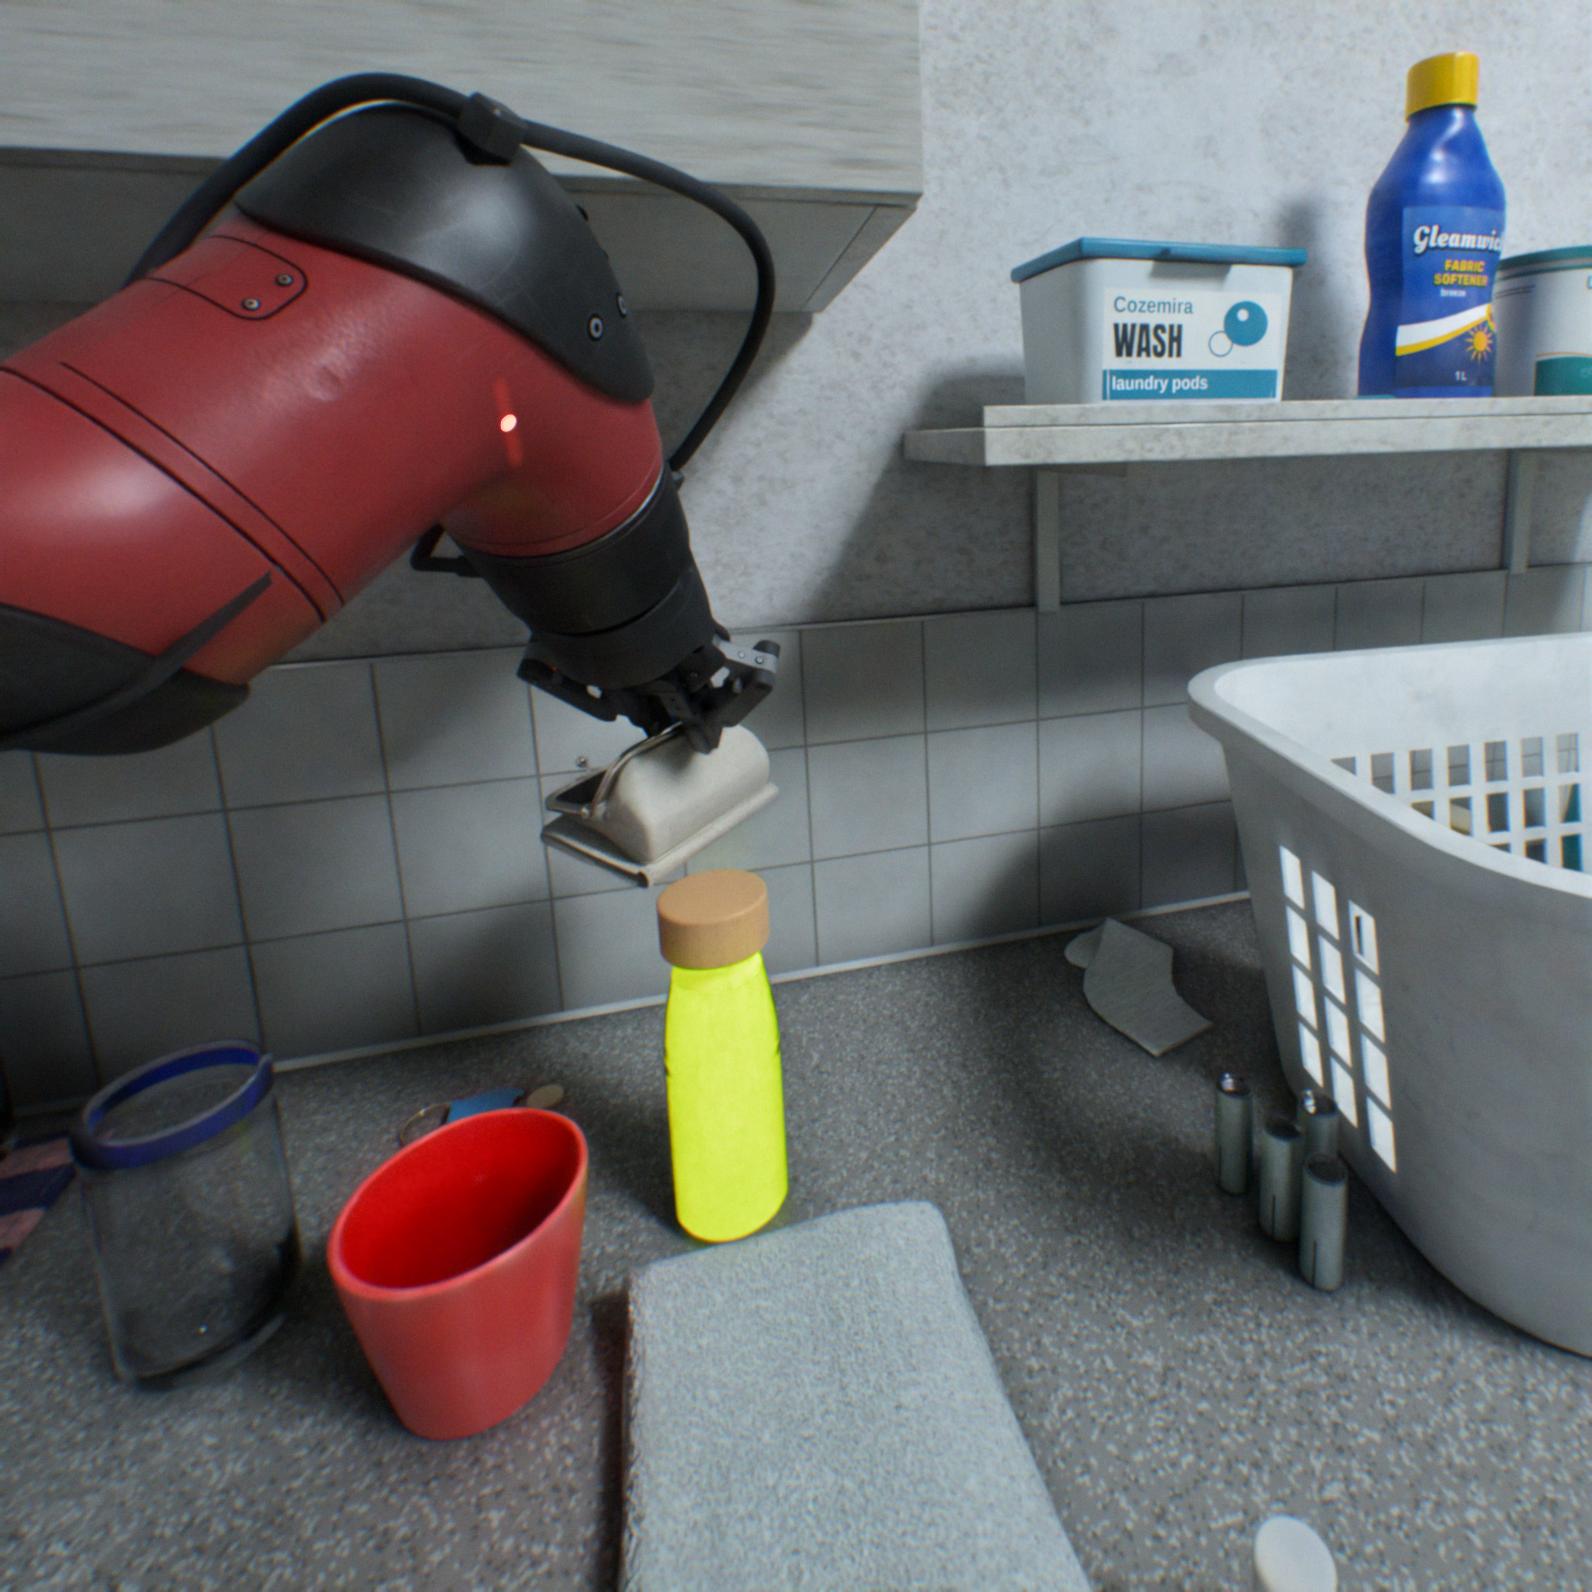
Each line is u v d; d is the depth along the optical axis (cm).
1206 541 80.9
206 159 29.6
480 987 68.7
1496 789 71.9
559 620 34.7
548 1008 70.3
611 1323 46.1
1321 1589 29.4
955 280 71.5
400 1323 38.0
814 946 75.5
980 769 77.2
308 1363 44.4
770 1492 36.6
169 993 63.1
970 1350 42.7
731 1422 39.2
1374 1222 50.9
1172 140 74.6
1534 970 37.8
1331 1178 47.4
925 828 76.7
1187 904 84.8
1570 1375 42.4
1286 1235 49.5
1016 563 76.3
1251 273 60.0
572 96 32.1
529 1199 47.9
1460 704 71.3
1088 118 72.4
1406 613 86.9
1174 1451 39.7
